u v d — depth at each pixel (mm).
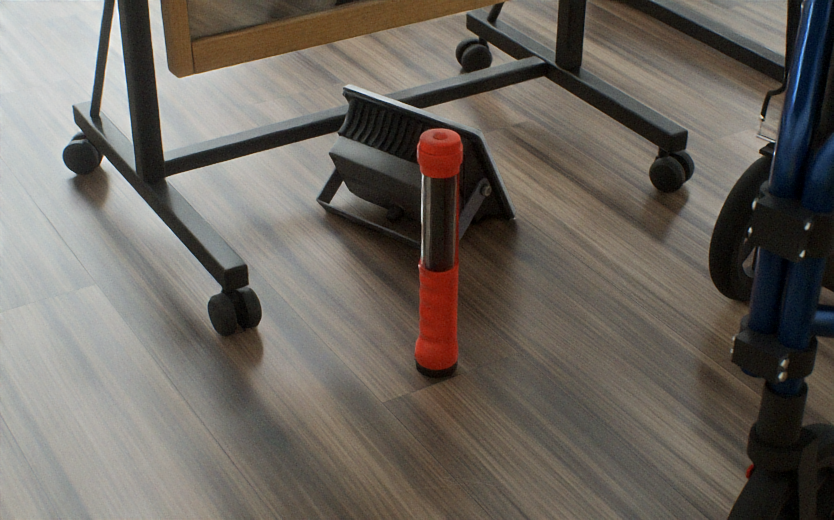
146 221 1851
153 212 1871
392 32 2389
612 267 1757
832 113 1084
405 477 1420
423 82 2219
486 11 2470
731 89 2200
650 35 2381
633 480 1417
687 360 1591
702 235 1824
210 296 1700
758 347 1076
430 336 1539
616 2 2507
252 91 2190
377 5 1761
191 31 1652
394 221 1819
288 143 1892
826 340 1625
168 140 2048
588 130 2078
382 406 1518
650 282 1728
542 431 1483
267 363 1584
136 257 1775
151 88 1692
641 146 2035
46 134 2064
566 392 1540
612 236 1821
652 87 2205
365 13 1756
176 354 1599
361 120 1823
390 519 1368
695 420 1499
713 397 1533
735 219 1582
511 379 1560
